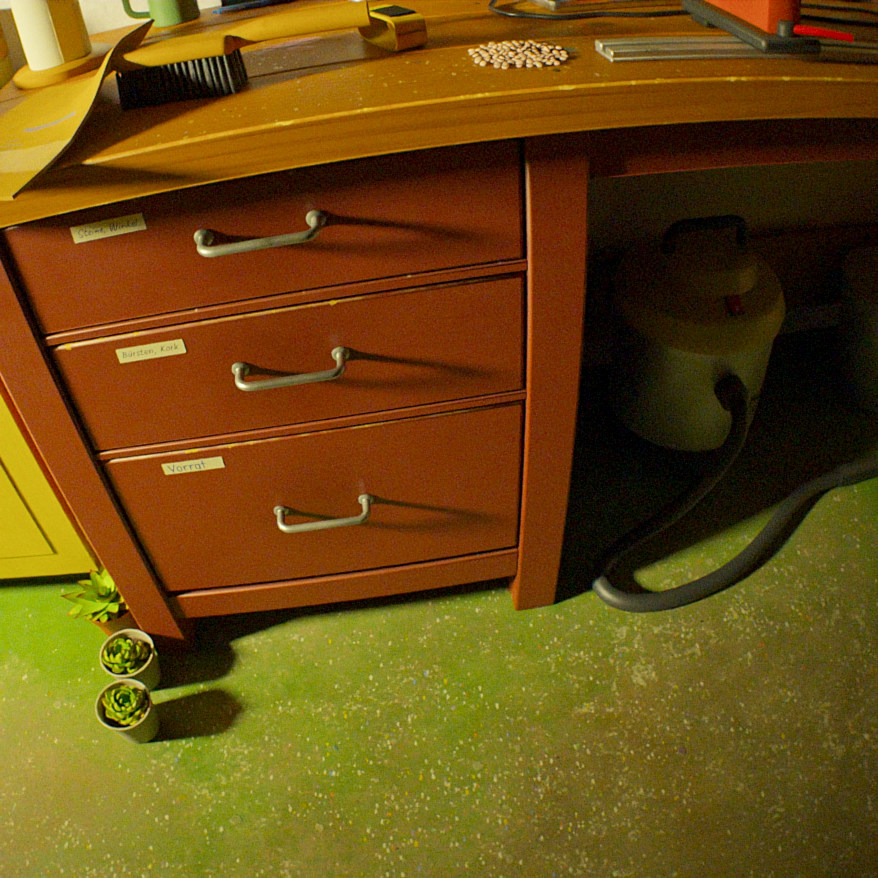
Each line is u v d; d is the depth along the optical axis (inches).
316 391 34.40
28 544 47.59
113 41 40.91
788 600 41.40
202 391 34.24
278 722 43.07
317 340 32.64
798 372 56.93
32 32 34.77
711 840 31.11
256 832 37.53
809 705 35.34
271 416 35.26
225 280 30.67
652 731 37.50
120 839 37.95
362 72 27.48
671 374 45.97
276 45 32.73
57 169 25.19
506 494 39.15
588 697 40.33
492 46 27.85
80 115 26.49
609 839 33.09
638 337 46.99
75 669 48.06
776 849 29.15
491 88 24.21
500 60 26.09
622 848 32.45
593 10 31.55
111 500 38.43
